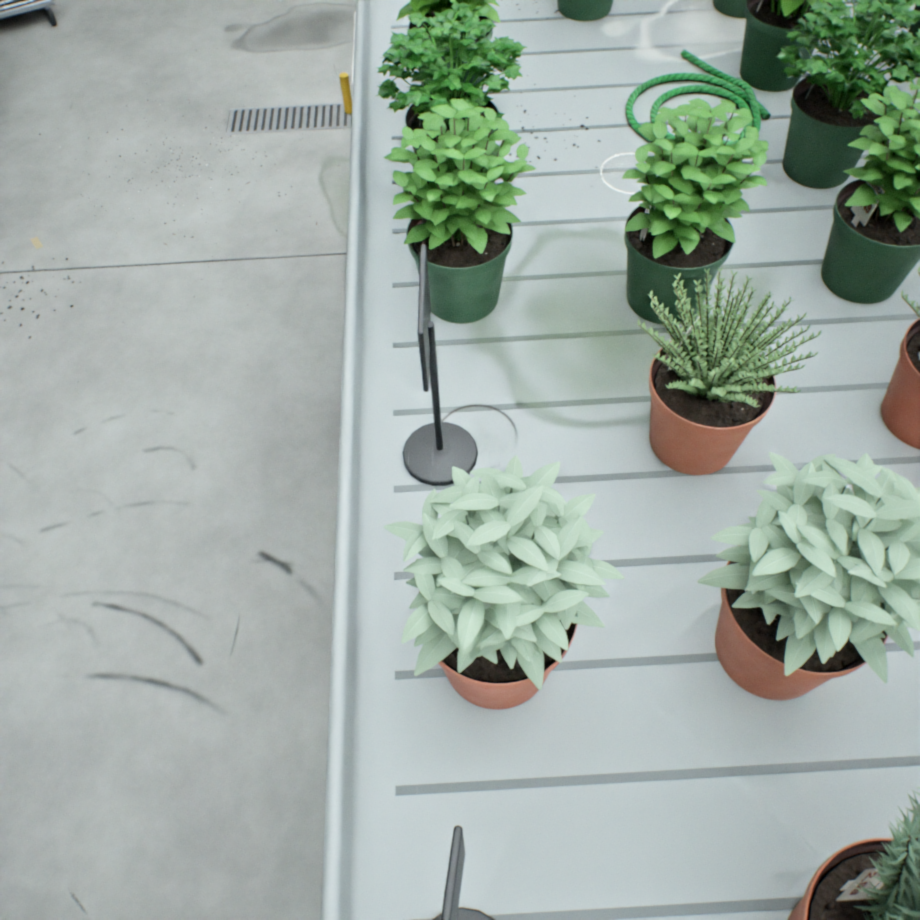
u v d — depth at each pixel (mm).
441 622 570
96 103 2577
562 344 985
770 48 1198
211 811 1407
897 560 547
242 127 2483
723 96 1245
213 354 1983
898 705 737
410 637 580
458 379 960
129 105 2566
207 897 1334
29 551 1698
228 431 1854
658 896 659
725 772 709
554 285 1040
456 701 750
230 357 1976
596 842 682
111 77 2655
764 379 832
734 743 723
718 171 840
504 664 660
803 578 568
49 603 1631
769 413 920
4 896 1343
